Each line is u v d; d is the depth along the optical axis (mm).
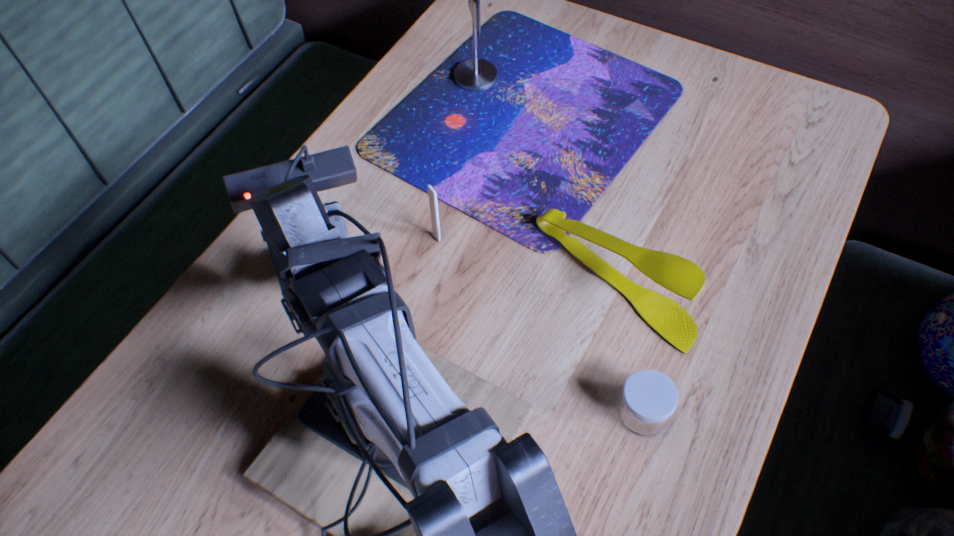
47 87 1208
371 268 628
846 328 1225
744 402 858
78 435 853
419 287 953
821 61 1163
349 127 1109
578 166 1052
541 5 1253
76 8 1209
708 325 913
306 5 1656
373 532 773
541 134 1087
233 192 745
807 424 1137
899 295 1251
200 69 1464
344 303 606
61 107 1239
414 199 1031
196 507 805
